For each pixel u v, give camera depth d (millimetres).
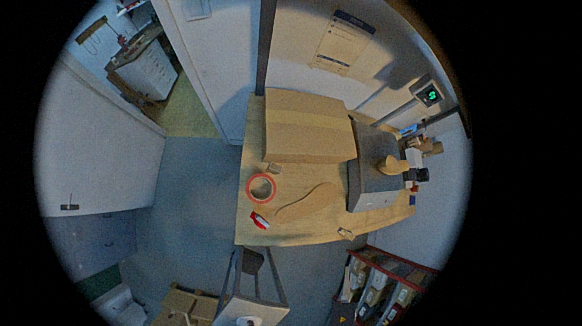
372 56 229
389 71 243
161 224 1142
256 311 304
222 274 1033
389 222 392
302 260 1091
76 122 281
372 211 412
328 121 357
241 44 313
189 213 1198
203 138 1405
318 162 432
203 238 1137
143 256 996
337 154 332
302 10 176
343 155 332
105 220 655
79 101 266
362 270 759
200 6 165
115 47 628
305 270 1054
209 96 603
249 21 230
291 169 454
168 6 141
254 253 897
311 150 332
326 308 842
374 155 368
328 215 413
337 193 434
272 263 736
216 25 239
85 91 288
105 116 509
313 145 336
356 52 244
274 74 439
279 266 1075
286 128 345
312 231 399
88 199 387
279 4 171
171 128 1432
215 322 270
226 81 495
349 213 414
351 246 1110
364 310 397
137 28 730
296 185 441
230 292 965
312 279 1014
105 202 540
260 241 389
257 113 507
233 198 1257
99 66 545
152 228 1117
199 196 1248
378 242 916
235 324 272
